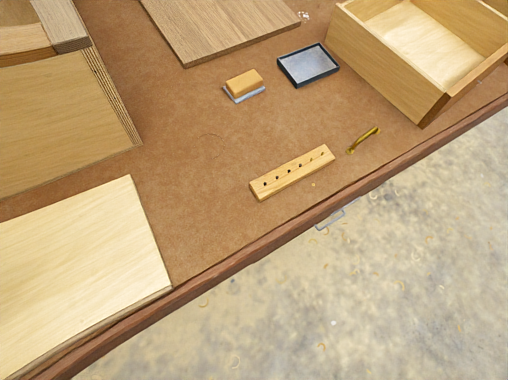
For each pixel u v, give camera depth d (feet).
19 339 1.674
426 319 4.202
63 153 1.969
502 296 4.471
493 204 5.164
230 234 2.088
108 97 1.820
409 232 4.759
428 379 3.886
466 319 4.264
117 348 3.660
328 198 2.309
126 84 2.561
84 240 1.910
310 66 2.841
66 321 1.712
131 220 1.999
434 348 4.050
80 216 1.973
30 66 1.452
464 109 2.873
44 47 1.417
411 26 3.278
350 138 2.572
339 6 2.692
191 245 2.026
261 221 2.153
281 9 3.131
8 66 1.417
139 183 2.181
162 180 2.210
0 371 1.629
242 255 2.035
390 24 3.252
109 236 1.938
